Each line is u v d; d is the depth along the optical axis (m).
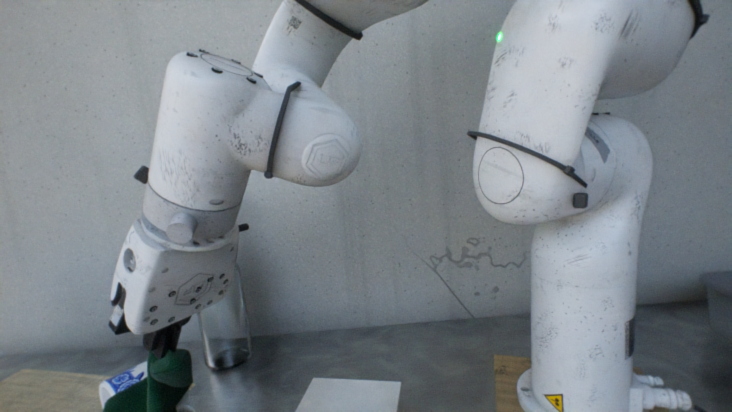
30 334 0.675
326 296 0.661
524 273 0.652
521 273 0.652
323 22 0.329
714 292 0.658
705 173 0.621
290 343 0.629
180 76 0.239
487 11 0.577
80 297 0.662
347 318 0.668
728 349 0.505
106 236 0.642
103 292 0.660
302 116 0.271
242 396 0.498
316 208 0.633
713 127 0.607
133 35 0.585
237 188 0.295
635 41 0.244
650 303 0.662
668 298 0.660
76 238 0.643
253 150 0.270
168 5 0.577
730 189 0.625
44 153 0.617
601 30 0.232
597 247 0.333
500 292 0.659
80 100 0.602
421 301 0.662
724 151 0.614
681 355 0.502
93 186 0.627
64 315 0.668
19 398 0.538
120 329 0.330
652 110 0.603
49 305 0.665
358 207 0.632
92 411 0.494
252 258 0.649
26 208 0.634
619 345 0.345
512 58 0.278
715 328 0.559
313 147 0.280
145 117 0.607
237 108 0.250
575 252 0.342
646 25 0.244
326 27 0.334
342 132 0.287
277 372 0.547
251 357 0.596
